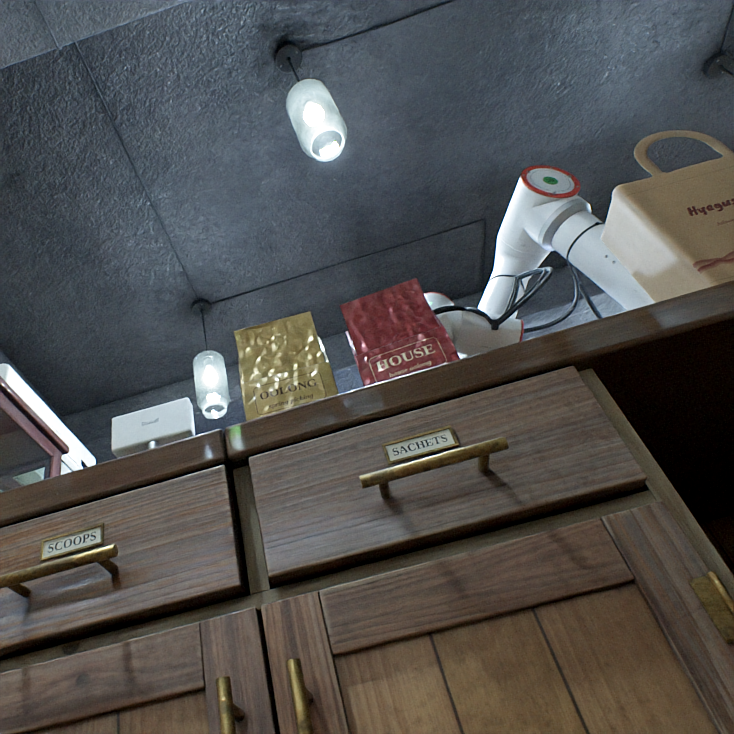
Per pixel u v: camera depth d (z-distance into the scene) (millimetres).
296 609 537
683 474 874
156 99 2245
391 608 517
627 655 460
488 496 556
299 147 2485
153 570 595
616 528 511
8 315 2894
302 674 466
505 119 2542
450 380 641
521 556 517
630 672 453
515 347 646
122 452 1206
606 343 621
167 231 2686
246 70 2219
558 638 479
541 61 2377
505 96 2464
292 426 655
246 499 639
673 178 799
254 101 2311
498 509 546
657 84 2532
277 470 629
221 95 2273
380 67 2292
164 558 600
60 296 2860
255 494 618
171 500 639
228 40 2132
